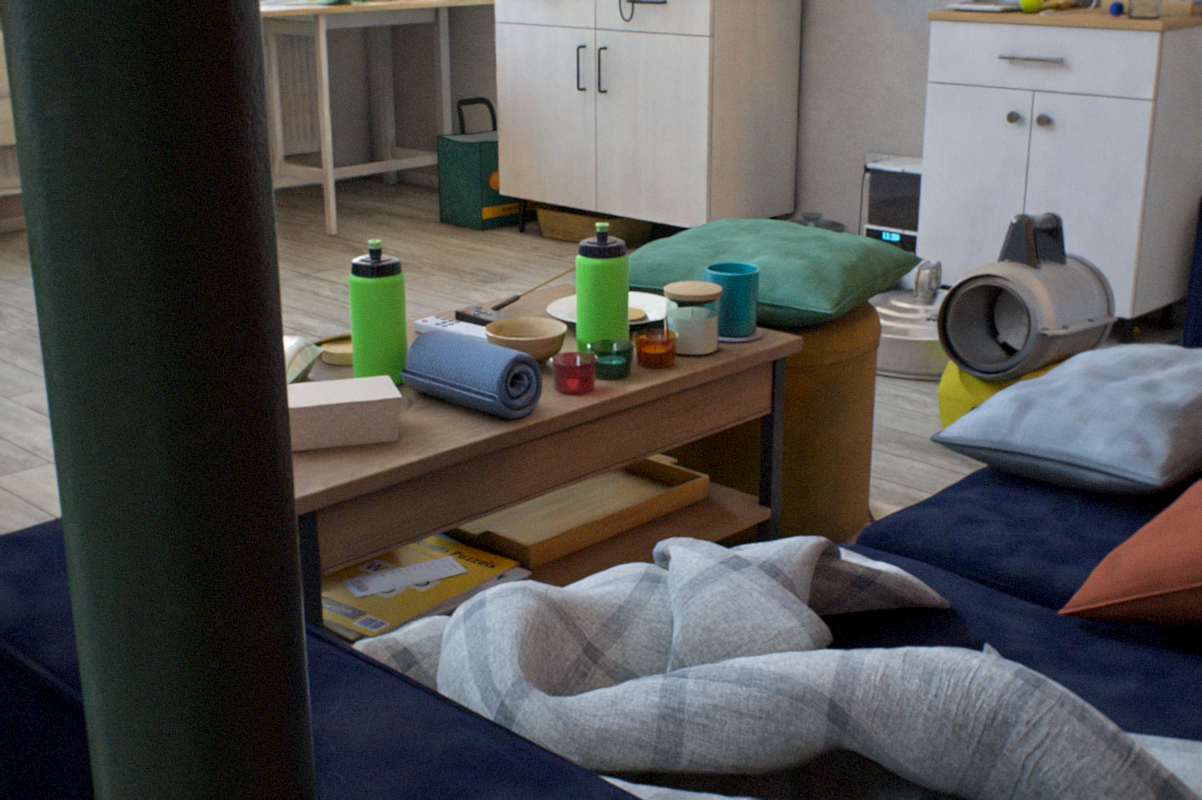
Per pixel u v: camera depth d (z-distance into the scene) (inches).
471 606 41.64
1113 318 123.59
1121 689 47.08
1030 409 63.48
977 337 121.50
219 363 5.24
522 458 74.63
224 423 5.31
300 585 5.85
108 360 5.14
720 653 41.96
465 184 201.57
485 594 41.96
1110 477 60.02
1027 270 113.98
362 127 241.13
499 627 39.65
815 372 95.07
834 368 95.65
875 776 39.73
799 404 95.41
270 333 5.43
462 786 24.13
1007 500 61.91
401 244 193.90
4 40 5.03
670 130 175.46
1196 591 48.05
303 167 200.06
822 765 39.54
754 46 174.23
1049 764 35.52
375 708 26.66
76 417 5.25
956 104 150.55
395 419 70.52
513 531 86.98
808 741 35.97
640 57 176.16
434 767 24.71
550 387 78.84
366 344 78.09
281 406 5.55
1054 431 61.92
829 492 98.27
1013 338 123.60
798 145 184.27
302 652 5.88
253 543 5.50
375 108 240.37
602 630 43.09
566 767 24.86
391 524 69.40
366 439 70.48
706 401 84.15
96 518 5.36
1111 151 140.39
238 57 5.06
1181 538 48.87
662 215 179.32
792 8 177.69
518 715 37.19
